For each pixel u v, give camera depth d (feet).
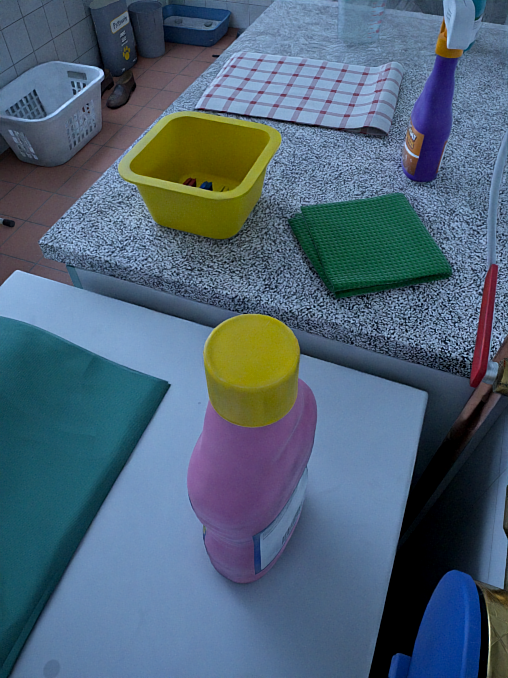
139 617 1.356
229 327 0.855
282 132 2.624
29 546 1.463
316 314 1.847
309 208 2.163
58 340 1.854
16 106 7.840
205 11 10.619
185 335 1.962
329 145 2.542
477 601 0.620
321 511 1.532
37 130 6.963
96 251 2.073
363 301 1.883
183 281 1.962
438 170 2.304
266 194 2.295
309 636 1.324
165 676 1.271
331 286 1.886
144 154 2.056
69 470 1.608
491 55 3.193
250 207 2.147
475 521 1.769
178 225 2.101
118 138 8.045
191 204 1.954
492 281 1.085
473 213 2.197
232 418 0.859
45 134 7.051
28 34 7.647
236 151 2.229
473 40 3.197
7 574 1.415
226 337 0.842
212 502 0.964
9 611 1.355
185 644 1.316
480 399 1.429
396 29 3.456
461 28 1.820
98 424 1.709
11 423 1.666
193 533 1.495
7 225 6.675
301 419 1.024
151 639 1.323
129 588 1.402
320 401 1.771
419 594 2.292
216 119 2.175
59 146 7.344
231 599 1.383
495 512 1.582
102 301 2.078
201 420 1.731
